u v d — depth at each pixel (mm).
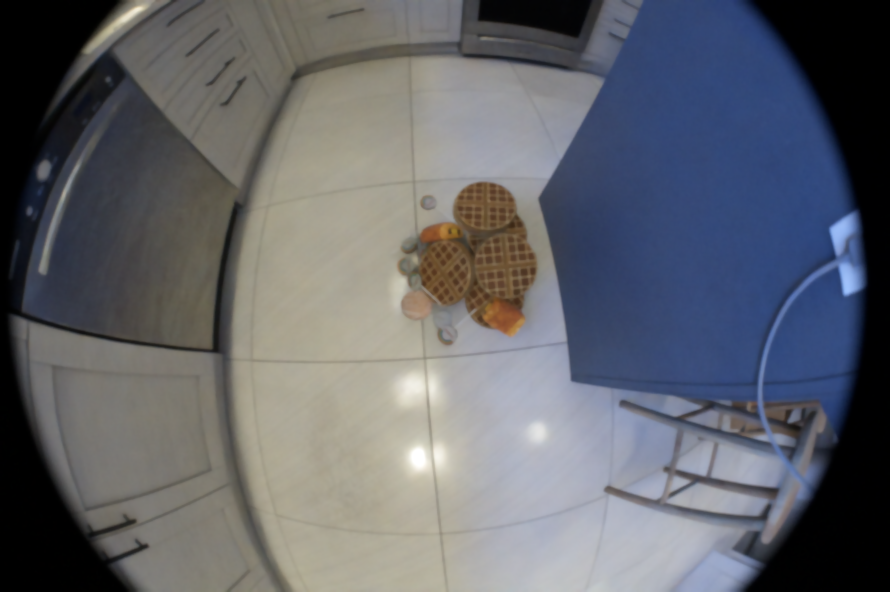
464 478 618
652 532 483
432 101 970
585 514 558
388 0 691
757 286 138
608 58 931
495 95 987
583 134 484
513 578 493
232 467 574
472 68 1058
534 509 579
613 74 306
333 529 559
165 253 423
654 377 343
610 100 350
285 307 745
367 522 573
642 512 527
